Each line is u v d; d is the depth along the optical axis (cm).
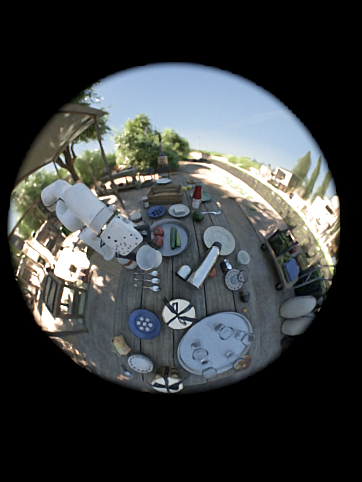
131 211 195.6
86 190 13.2
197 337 18.5
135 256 28.1
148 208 75.2
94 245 42.4
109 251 55.5
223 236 52.3
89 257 115.2
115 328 19.1
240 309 23.8
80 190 11.7
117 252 22.7
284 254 75.4
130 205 213.9
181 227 58.6
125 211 197.8
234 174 424.1
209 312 26.2
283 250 65.1
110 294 81.2
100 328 43.9
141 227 23.0
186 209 69.5
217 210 70.6
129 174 232.5
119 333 17.7
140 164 367.4
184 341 17.7
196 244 50.1
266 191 224.3
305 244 72.0
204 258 36.6
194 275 31.6
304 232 78.3
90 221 14.5
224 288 32.6
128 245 22.4
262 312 48.7
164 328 22.4
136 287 34.9
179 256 45.8
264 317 42.2
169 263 43.4
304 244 75.6
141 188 285.5
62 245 120.8
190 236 49.2
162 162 220.0
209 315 25.2
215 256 35.9
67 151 93.7
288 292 46.6
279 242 74.2
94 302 67.7
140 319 23.8
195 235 55.8
